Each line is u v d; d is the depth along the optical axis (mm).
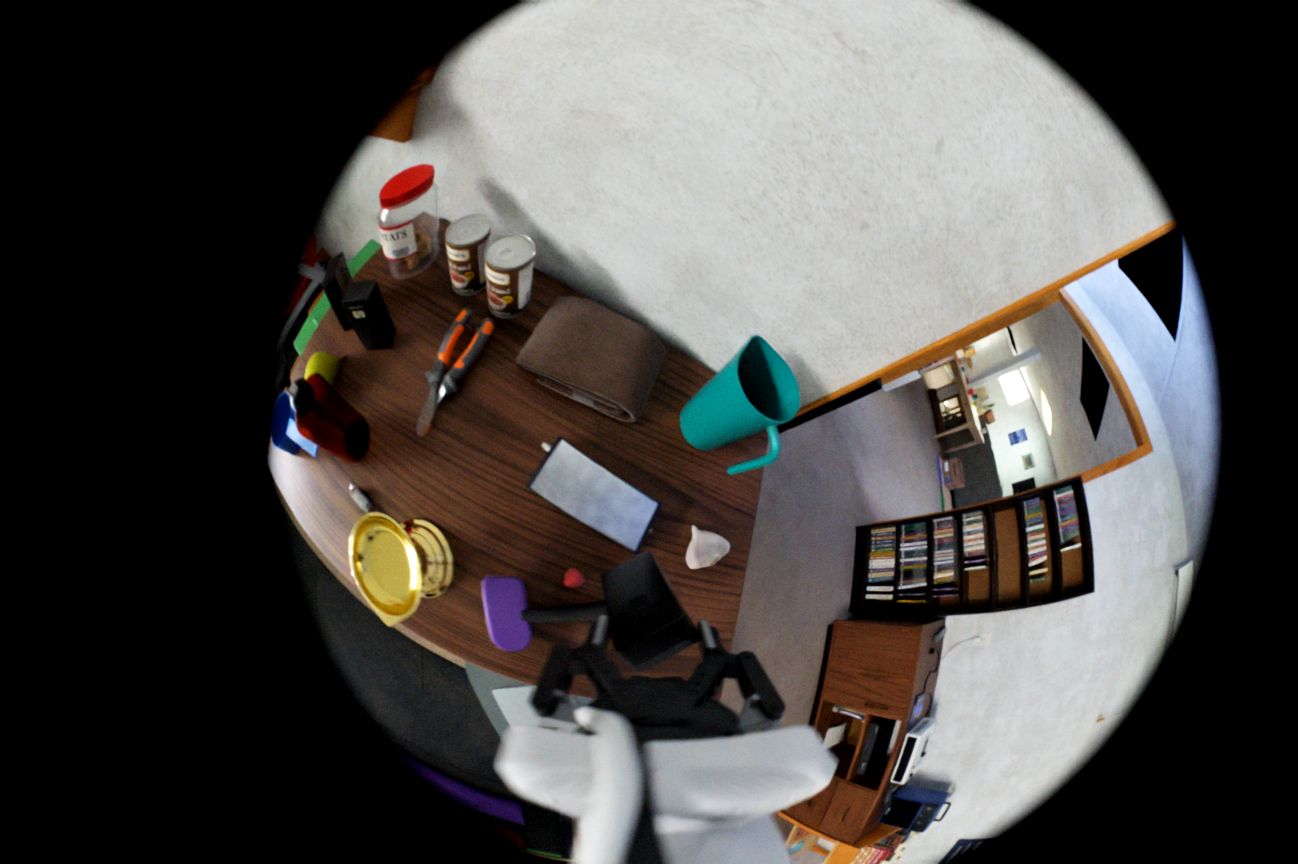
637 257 371
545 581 271
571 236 337
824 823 449
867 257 313
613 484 347
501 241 245
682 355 518
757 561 1288
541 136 183
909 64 85
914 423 3393
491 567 232
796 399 398
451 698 286
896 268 314
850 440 2149
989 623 959
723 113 186
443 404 240
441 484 218
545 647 234
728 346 511
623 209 301
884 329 406
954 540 1298
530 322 350
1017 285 256
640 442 418
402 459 183
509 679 357
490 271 240
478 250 234
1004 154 125
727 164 242
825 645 1353
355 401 129
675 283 407
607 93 151
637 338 415
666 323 484
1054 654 521
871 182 228
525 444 309
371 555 84
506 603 209
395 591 94
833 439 1998
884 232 277
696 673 125
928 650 961
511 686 349
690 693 106
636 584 219
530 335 346
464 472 244
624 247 356
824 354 482
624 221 317
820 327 434
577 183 260
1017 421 5414
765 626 1186
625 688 100
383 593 80
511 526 267
